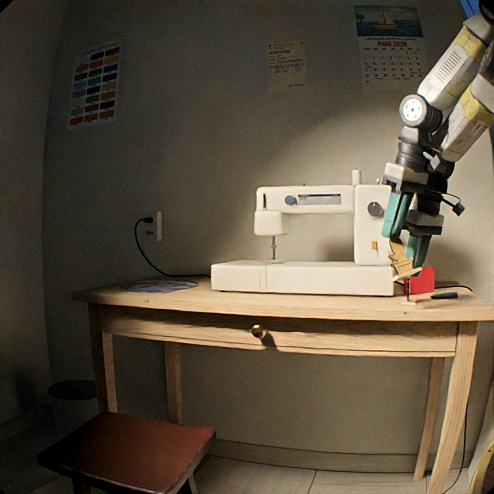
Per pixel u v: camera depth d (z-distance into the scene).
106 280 1.770
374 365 1.439
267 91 1.523
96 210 1.774
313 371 1.508
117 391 1.781
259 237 1.553
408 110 0.778
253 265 1.147
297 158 1.499
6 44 1.470
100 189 1.765
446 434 0.867
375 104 1.404
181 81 1.630
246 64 1.544
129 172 1.716
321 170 1.475
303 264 1.173
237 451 1.602
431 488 0.876
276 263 1.212
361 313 0.893
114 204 1.743
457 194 1.329
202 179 1.614
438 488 0.869
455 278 1.342
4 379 1.592
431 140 0.797
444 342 0.872
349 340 0.941
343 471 1.471
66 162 1.825
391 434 1.421
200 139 1.612
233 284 1.151
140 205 1.703
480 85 0.608
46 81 1.818
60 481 1.281
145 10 1.679
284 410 1.547
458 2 1.340
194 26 1.606
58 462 0.702
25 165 1.752
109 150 1.745
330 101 1.453
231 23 1.556
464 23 0.635
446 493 1.150
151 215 1.643
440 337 0.875
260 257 1.555
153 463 0.756
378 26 1.376
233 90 1.564
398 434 1.412
